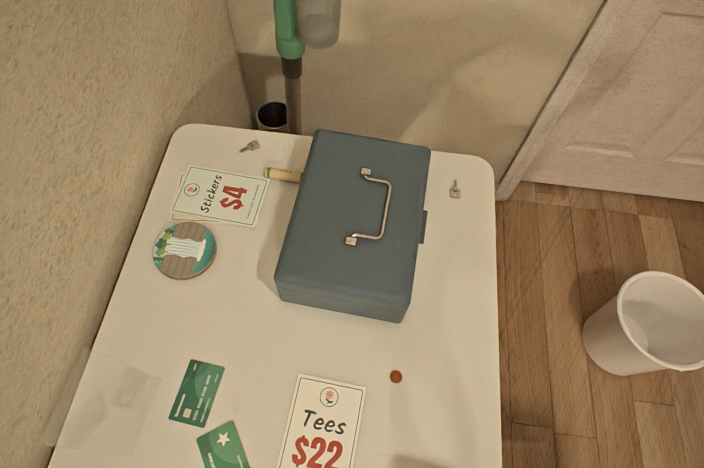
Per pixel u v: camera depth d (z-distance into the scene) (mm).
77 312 647
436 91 1257
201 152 821
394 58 1174
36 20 508
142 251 730
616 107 1345
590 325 1412
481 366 668
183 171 801
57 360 615
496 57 1135
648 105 1324
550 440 1319
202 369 650
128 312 684
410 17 1064
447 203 792
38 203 545
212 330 677
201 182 790
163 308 689
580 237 1624
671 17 1086
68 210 601
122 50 681
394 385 652
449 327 693
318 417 626
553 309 1499
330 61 1206
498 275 1546
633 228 1649
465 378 660
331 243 645
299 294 653
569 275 1556
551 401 1369
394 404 640
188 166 804
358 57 1184
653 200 1706
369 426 626
